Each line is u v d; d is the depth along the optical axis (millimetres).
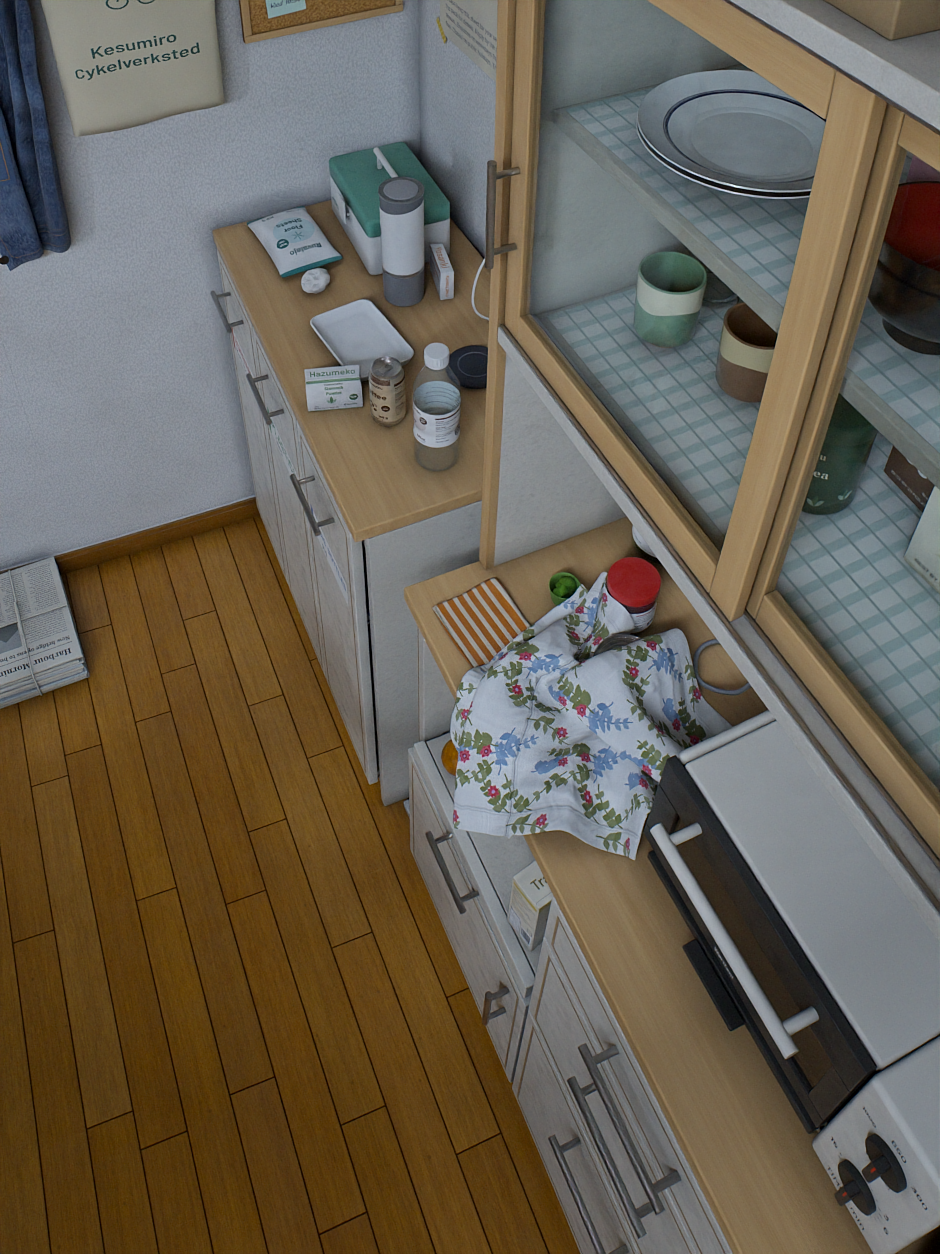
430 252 1861
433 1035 1561
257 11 1843
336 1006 1607
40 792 1948
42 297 2001
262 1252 1339
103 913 1751
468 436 1556
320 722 2052
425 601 1301
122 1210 1386
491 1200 1373
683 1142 808
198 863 1822
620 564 1237
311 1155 1433
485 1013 1317
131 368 2161
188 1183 1410
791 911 777
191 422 2294
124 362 2147
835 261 594
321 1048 1555
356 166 1970
